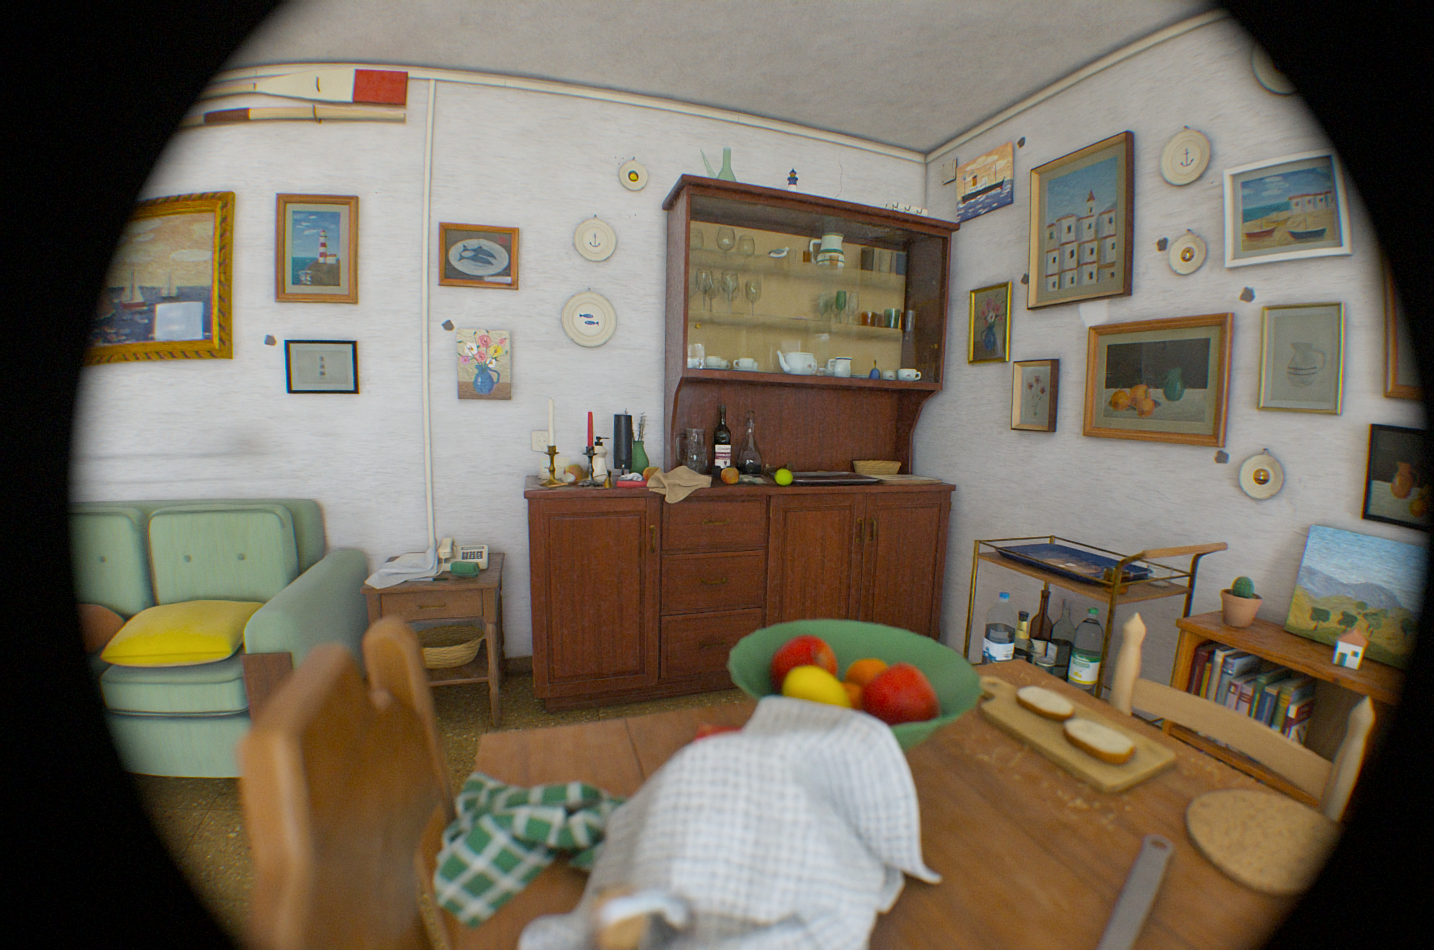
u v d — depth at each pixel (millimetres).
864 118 2479
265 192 1925
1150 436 1775
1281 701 1236
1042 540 2231
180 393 1925
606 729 732
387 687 501
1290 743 623
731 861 408
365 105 1994
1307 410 1332
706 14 1785
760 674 670
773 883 390
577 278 2368
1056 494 2164
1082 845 532
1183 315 1664
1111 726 732
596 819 503
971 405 2593
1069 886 479
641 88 2277
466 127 2133
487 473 2364
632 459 2419
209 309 1913
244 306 1965
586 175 2315
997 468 2453
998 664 964
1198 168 1557
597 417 2479
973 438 2587
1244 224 1449
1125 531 1889
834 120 2514
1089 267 1967
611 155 2334
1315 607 1286
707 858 406
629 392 2508
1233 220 1477
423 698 518
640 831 432
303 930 217
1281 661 1203
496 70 2102
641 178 2382
